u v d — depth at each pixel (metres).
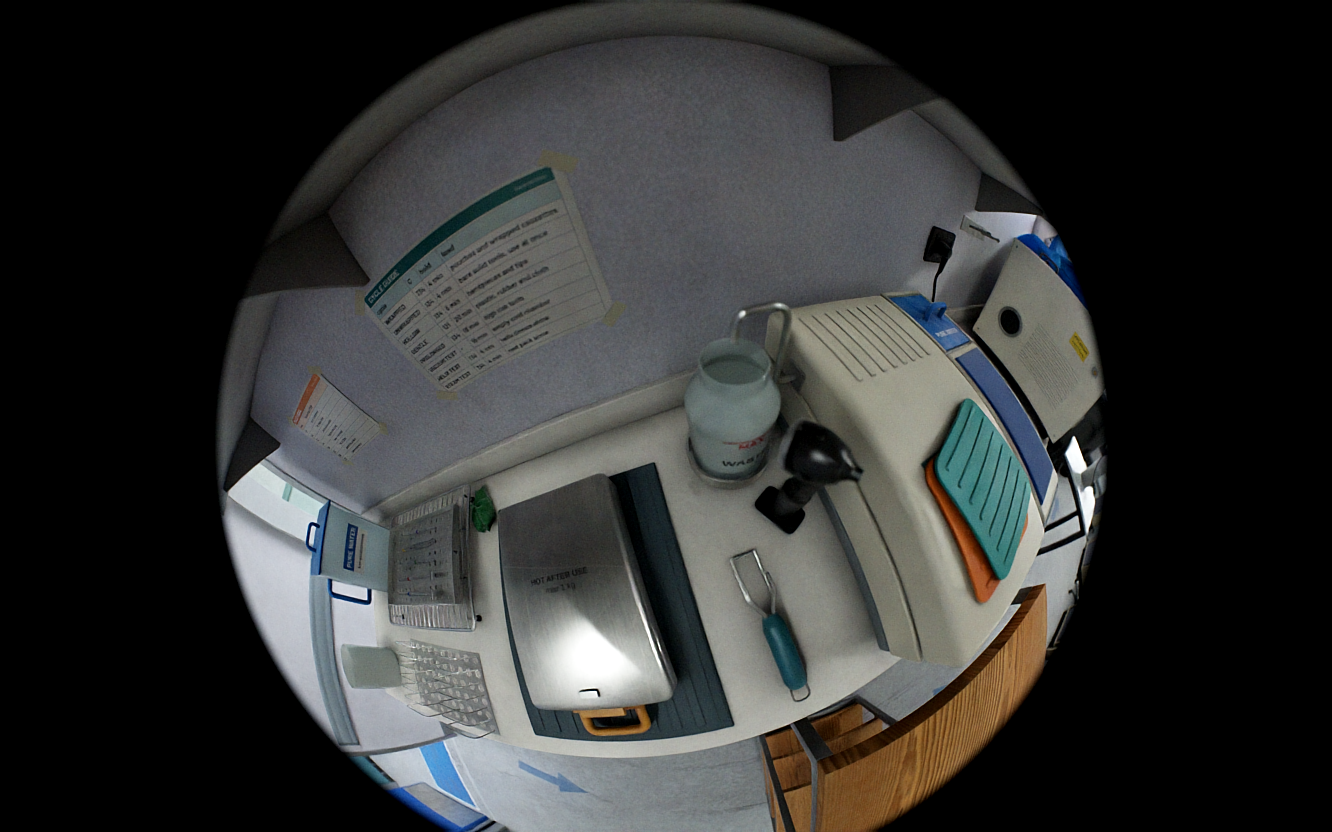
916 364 0.200
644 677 0.203
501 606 0.312
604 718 0.207
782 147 0.135
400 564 0.328
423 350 0.218
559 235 0.187
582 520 0.310
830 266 0.277
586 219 0.183
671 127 0.118
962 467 0.125
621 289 0.259
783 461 0.188
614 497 0.338
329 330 0.119
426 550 0.343
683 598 0.285
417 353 0.217
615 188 0.164
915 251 0.244
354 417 0.222
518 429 0.392
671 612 0.280
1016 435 0.115
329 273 0.064
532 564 0.289
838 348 0.230
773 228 0.225
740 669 0.229
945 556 0.110
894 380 0.197
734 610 0.271
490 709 0.210
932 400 0.175
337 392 0.177
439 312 0.195
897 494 0.156
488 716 0.202
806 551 0.288
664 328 0.321
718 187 0.178
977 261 0.230
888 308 0.254
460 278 0.179
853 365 0.215
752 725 0.180
